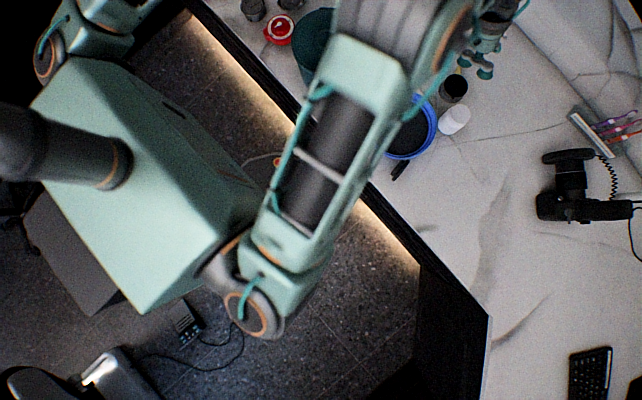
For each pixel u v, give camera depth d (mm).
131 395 1724
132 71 490
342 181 288
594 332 771
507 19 477
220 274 383
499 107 813
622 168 784
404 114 273
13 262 1898
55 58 413
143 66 1889
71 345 1847
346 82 253
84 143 291
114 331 1831
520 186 802
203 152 430
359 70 245
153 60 1887
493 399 782
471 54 589
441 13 203
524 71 813
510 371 783
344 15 235
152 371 1807
